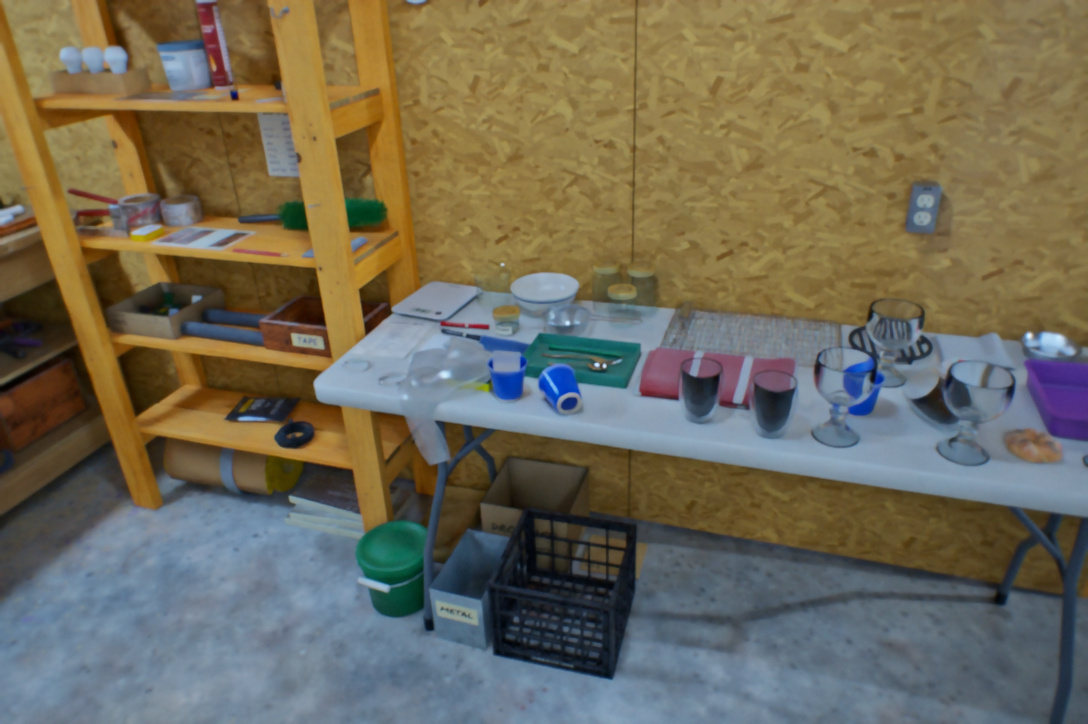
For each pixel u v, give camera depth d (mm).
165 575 2308
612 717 1820
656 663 1952
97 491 2695
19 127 2032
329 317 1985
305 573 2291
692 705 1840
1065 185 1662
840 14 1654
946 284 1828
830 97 1731
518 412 1626
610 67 1852
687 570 2239
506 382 1626
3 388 2862
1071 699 1814
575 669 1942
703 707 1834
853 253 1864
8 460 2465
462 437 2509
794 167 1820
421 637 2058
